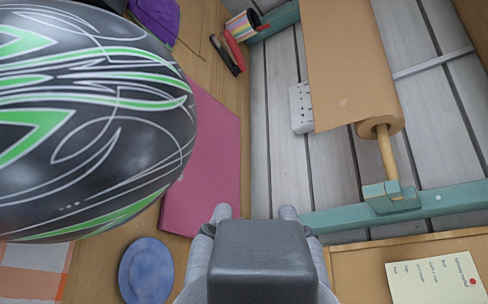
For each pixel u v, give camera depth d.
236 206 0.802
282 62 1.051
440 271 0.576
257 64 1.120
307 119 0.856
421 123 0.713
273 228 0.112
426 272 0.588
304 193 0.814
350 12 0.727
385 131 0.608
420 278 0.589
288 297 0.087
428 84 0.739
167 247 0.598
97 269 0.473
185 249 0.636
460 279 0.555
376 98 0.605
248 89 1.074
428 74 0.749
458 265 0.564
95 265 0.472
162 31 0.743
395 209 0.603
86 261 0.462
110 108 0.258
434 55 0.758
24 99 0.227
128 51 0.282
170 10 0.781
